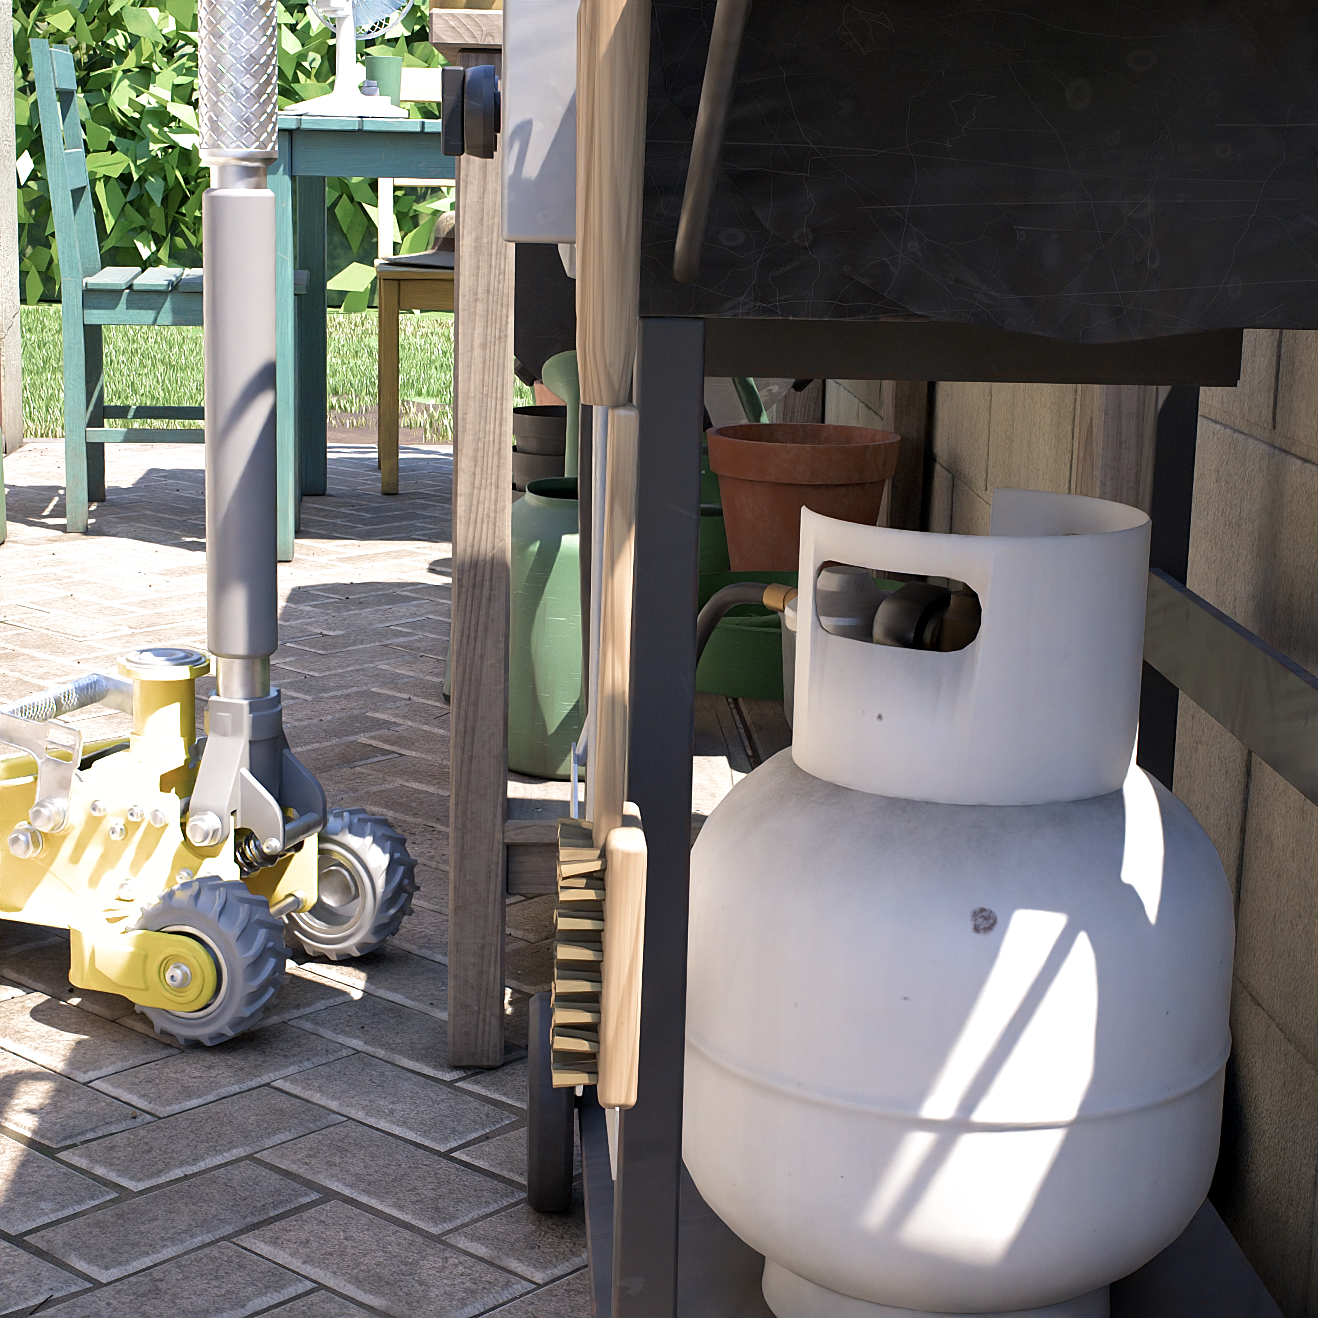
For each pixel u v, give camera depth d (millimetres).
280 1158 1857
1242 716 1472
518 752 2128
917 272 1102
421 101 5384
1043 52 1086
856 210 1095
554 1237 1734
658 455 1117
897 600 1421
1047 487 2384
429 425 6321
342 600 4000
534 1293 1653
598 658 996
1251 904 1713
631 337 880
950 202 1097
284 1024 2130
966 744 1324
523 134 1085
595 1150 1685
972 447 2771
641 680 1137
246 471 2088
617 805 908
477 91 1198
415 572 4282
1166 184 1100
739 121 1085
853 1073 1312
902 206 1096
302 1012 2169
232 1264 1680
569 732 2109
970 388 2788
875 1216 1322
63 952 2296
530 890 2025
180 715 2166
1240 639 1478
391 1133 1916
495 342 1918
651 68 1082
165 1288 1644
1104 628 1333
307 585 4123
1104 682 1341
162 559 4337
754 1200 1365
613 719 902
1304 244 1109
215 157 2037
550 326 3250
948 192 1096
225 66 2020
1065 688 1326
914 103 1087
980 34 1083
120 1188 1805
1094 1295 1427
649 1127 1181
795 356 1297
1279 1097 1650
